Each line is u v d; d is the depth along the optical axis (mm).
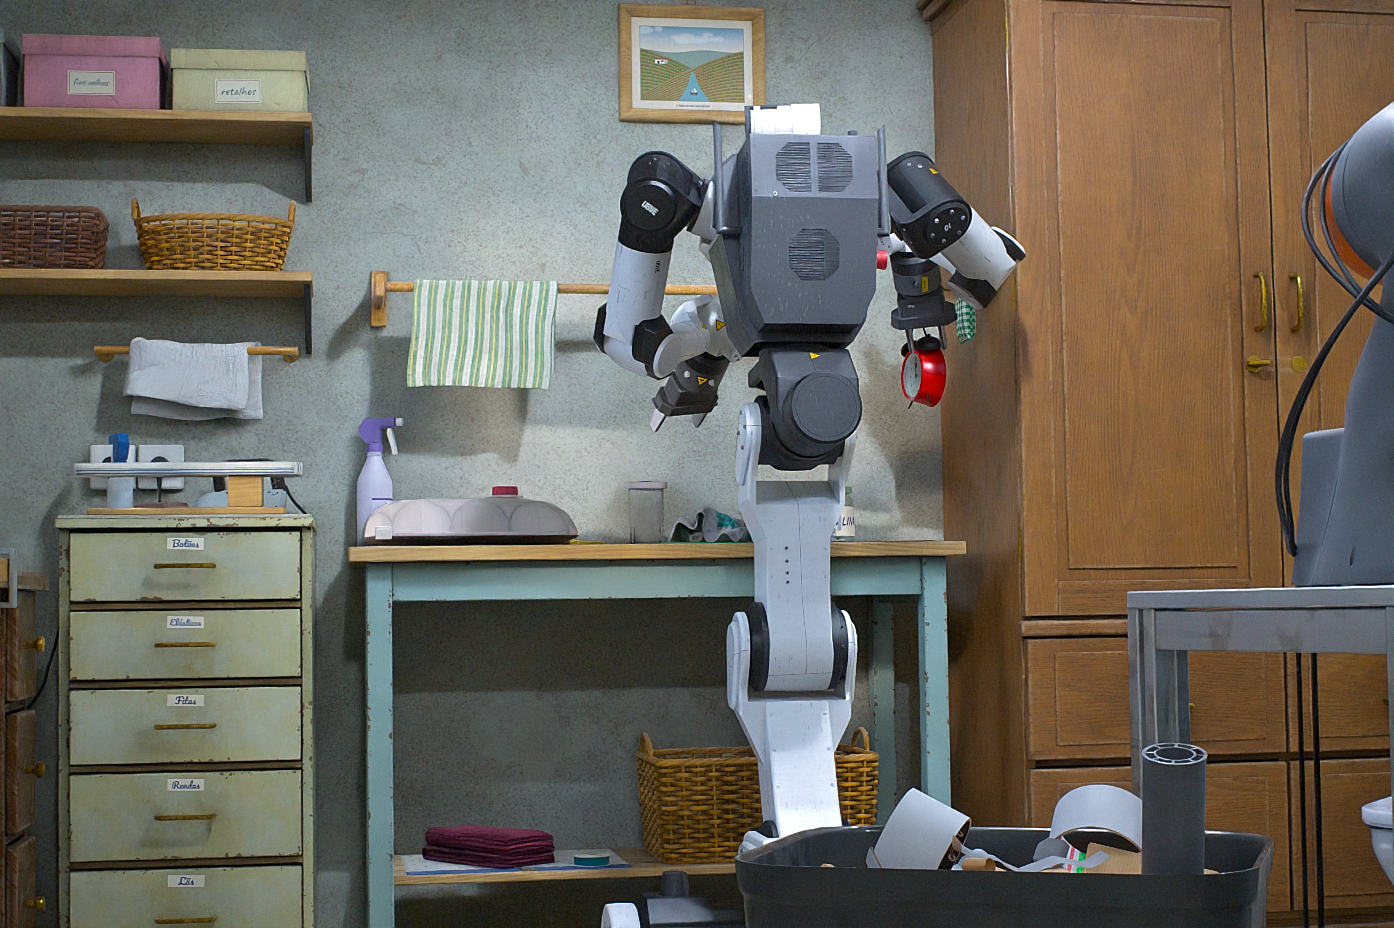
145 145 4046
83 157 4025
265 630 3633
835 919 1507
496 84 4170
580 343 4164
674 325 3579
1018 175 3803
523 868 3708
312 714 3657
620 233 3354
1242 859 1670
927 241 3359
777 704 3323
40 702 3944
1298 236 3887
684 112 4218
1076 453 3788
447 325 3951
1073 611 3765
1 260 3801
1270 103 3896
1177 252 3847
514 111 4173
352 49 4127
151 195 4042
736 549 3701
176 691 3601
